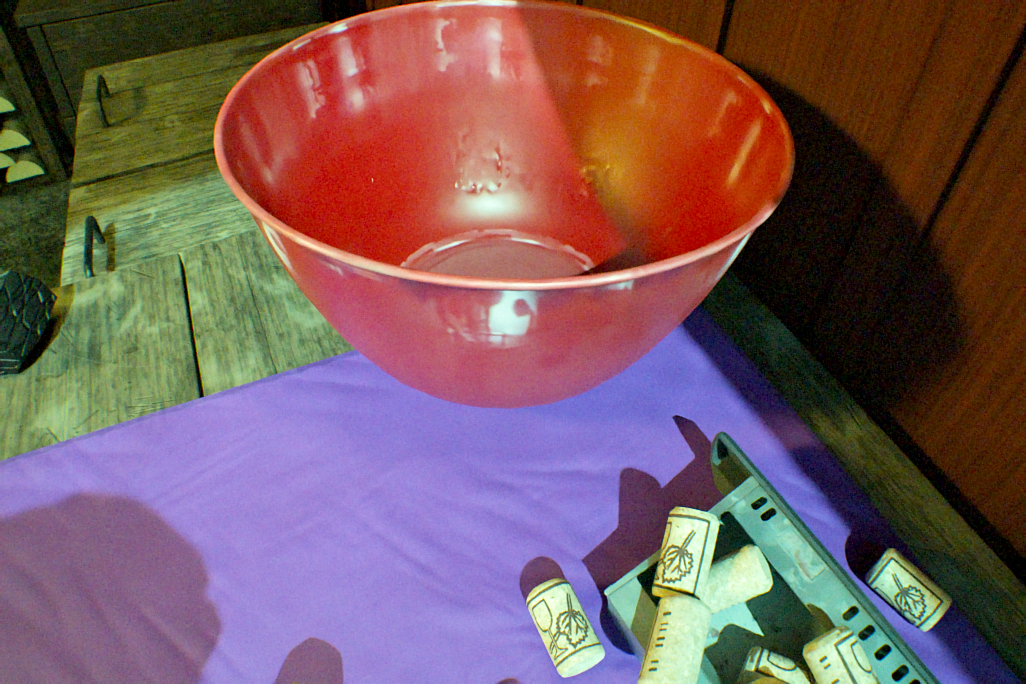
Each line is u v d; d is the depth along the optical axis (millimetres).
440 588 300
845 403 397
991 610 302
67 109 1133
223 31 1186
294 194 370
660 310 269
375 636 282
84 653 262
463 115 455
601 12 414
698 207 393
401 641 281
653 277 242
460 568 308
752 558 271
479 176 472
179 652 267
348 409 370
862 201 388
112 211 780
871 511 339
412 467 346
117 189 814
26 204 1807
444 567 308
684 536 268
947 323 354
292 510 323
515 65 444
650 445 364
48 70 1075
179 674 261
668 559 268
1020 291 307
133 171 852
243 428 355
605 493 342
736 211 349
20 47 1771
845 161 391
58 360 382
